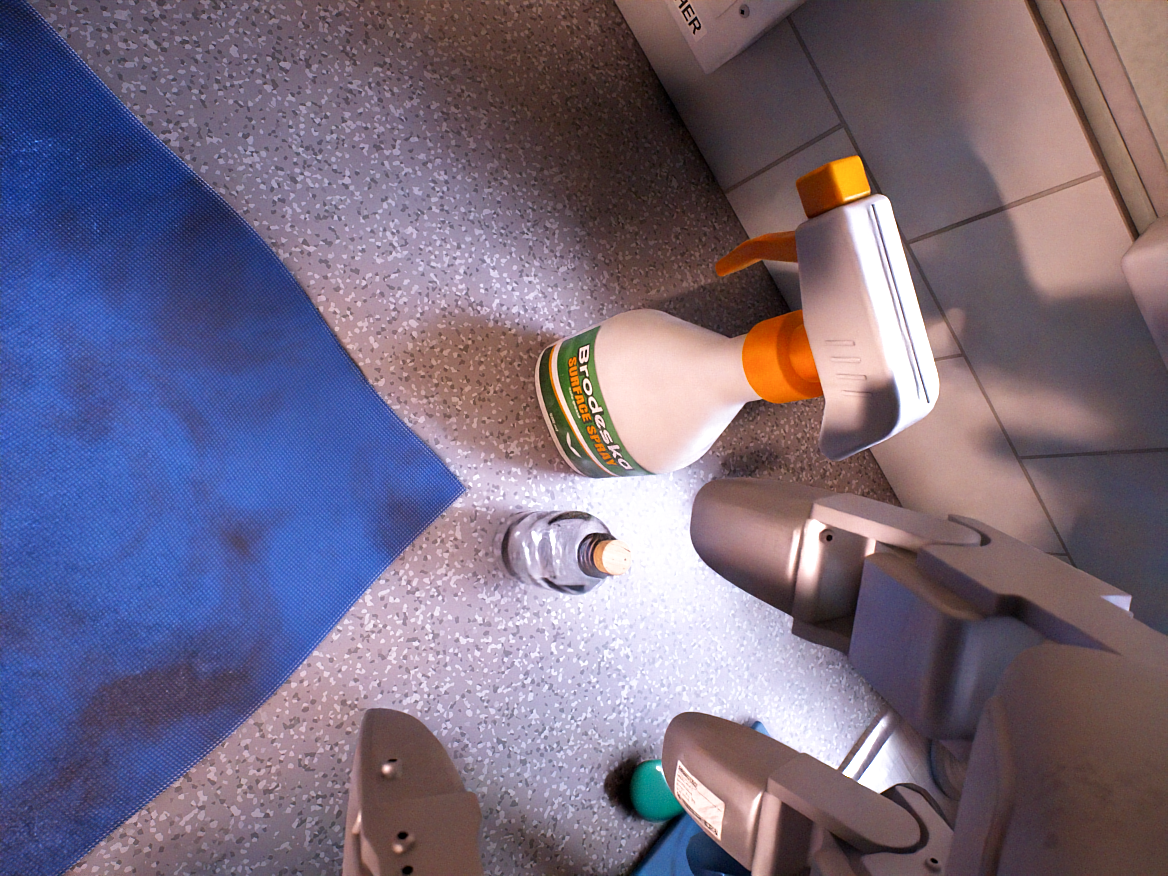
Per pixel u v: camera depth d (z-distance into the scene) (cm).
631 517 44.8
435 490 39.1
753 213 49.4
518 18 44.2
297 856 34.8
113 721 31.8
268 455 35.6
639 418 34.7
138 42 34.7
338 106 38.7
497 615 40.3
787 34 40.4
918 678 10.8
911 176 40.1
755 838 15.2
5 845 29.8
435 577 38.9
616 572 32.4
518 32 44.1
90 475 32.2
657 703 44.5
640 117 47.7
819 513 13.7
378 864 8.3
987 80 34.7
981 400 45.2
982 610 10.4
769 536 14.4
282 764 34.8
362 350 38.2
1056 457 43.8
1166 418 37.9
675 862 42.9
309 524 36.2
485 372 41.2
